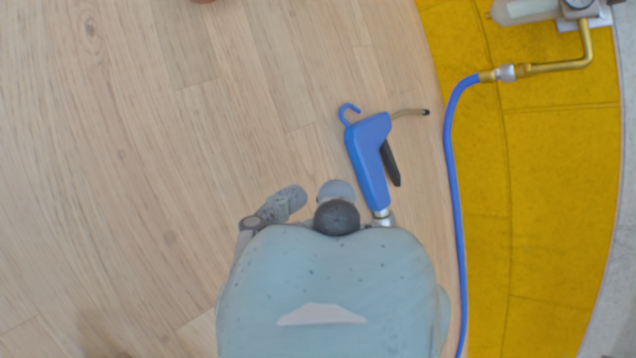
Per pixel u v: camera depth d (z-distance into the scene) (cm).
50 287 12.6
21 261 11.4
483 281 54.2
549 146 35.1
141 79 17.2
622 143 25.8
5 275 10.5
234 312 6.8
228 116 22.0
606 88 25.3
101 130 15.5
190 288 19.9
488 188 46.3
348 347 5.4
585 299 36.2
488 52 36.7
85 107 14.6
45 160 12.8
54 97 13.0
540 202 39.3
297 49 26.2
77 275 14.1
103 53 15.0
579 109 29.4
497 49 35.4
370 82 33.2
